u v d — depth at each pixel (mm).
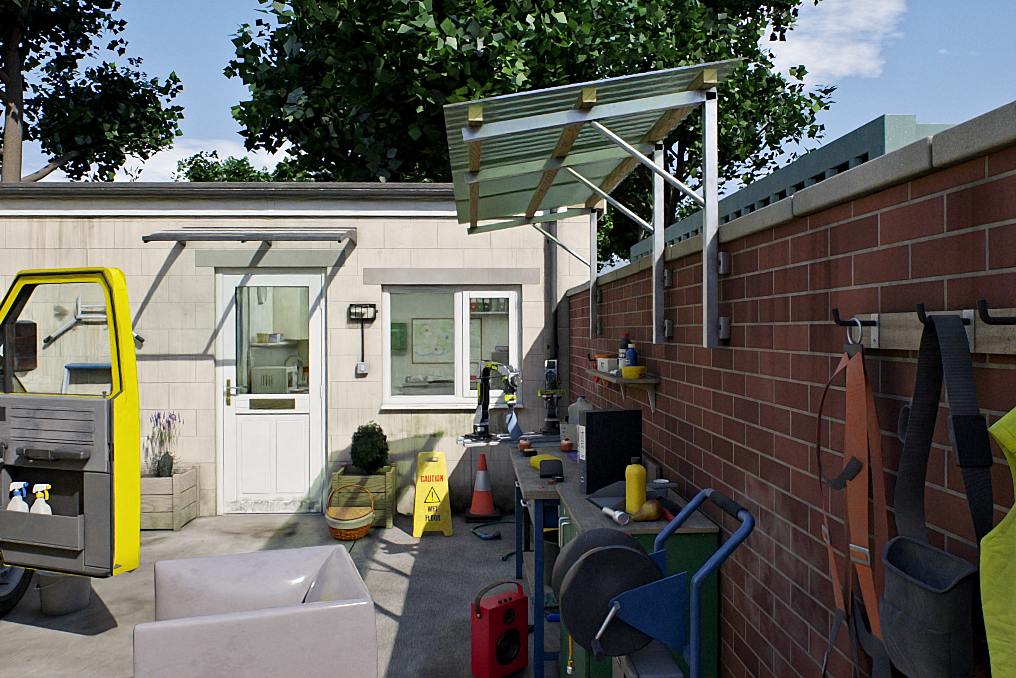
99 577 3629
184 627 2230
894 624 1277
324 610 2361
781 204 2031
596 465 3131
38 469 3833
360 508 5896
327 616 2362
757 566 2277
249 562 2874
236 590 2800
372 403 6600
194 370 6527
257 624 2294
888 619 1296
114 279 3608
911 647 1231
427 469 6015
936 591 1179
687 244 2922
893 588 1302
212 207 6507
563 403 6680
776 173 5088
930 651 1187
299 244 6572
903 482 1362
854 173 1640
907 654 1248
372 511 5908
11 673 3510
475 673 3456
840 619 1637
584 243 6691
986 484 1179
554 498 3394
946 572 1255
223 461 6590
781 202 2031
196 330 6529
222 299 6589
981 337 1239
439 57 10760
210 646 2249
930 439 1339
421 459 6029
